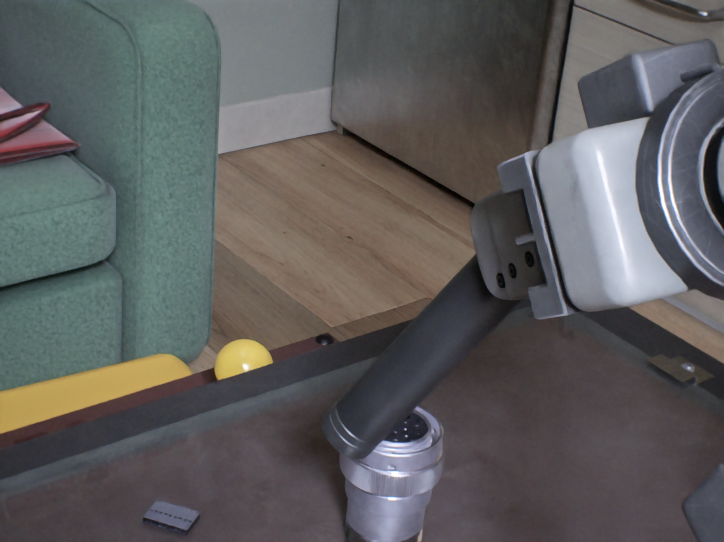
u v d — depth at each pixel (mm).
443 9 2370
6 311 1512
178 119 1514
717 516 407
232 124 2622
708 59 428
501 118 2315
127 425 728
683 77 422
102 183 1520
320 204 2475
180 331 1648
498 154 2342
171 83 1488
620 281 398
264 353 805
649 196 395
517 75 2260
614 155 399
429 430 625
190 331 1658
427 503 637
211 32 1510
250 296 2158
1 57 1724
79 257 1501
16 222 1436
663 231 393
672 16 2025
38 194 1466
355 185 2559
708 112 398
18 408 1057
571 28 2194
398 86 2519
